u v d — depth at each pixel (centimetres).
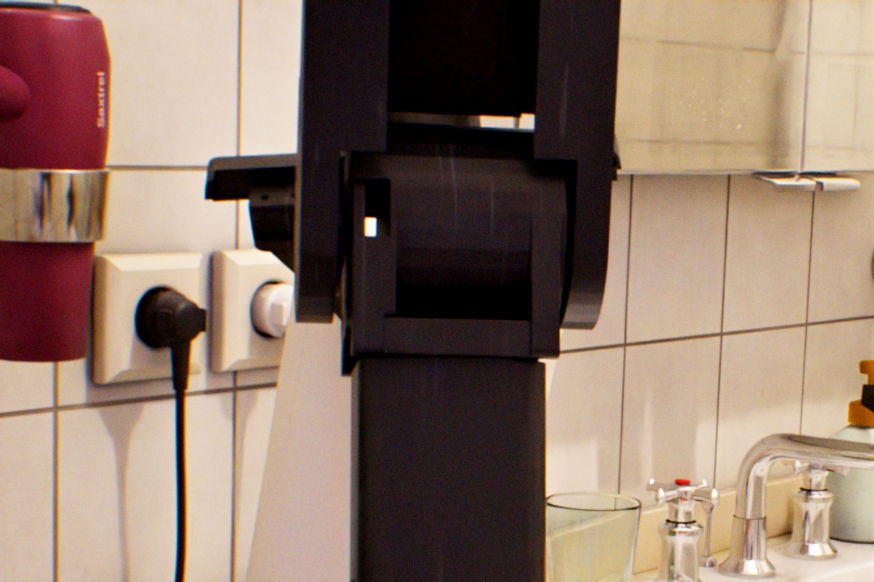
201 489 143.6
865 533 195.6
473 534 57.3
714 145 163.1
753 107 167.0
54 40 116.9
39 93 116.8
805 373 209.0
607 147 58.1
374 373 57.2
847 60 178.3
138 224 136.2
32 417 131.1
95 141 119.7
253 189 87.1
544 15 56.9
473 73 59.3
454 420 57.4
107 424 136.1
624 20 151.4
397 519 56.8
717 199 192.1
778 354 204.3
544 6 56.9
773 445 177.2
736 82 164.5
